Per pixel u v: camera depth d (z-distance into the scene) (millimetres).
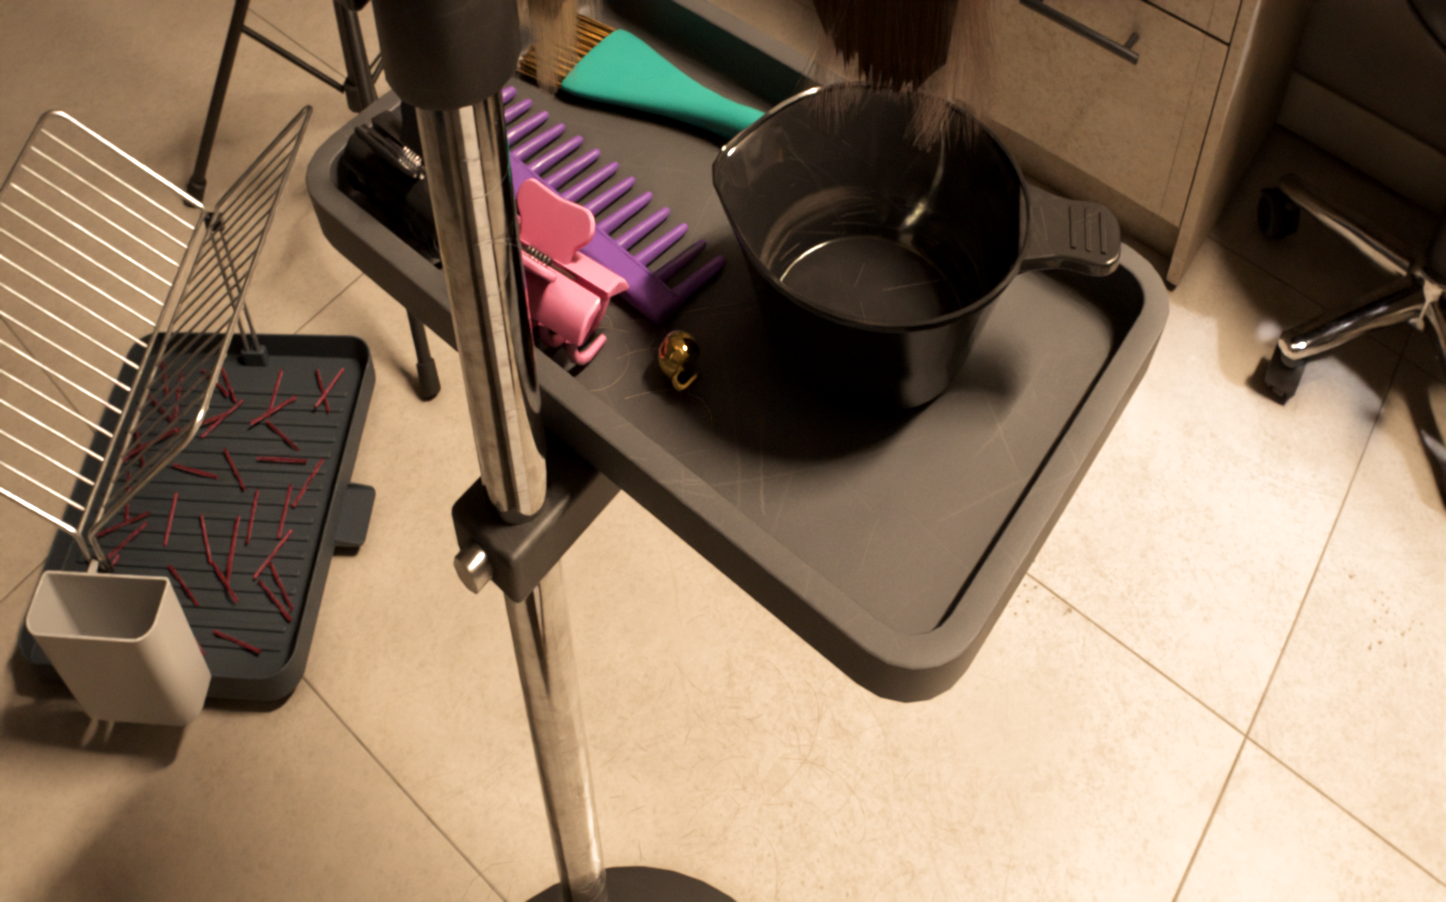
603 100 616
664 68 624
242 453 1369
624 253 546
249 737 1195
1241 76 1392
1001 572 436
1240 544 1354
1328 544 1356
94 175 1692
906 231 556
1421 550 1353
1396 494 1399
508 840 1144
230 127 1753
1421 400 1487
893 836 1154
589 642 1269
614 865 1132
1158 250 1624
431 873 1122
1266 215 1633
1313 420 1463
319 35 1887
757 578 444
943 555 468
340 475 1319
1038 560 1338
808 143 534
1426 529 1370
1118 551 1346
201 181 1624
